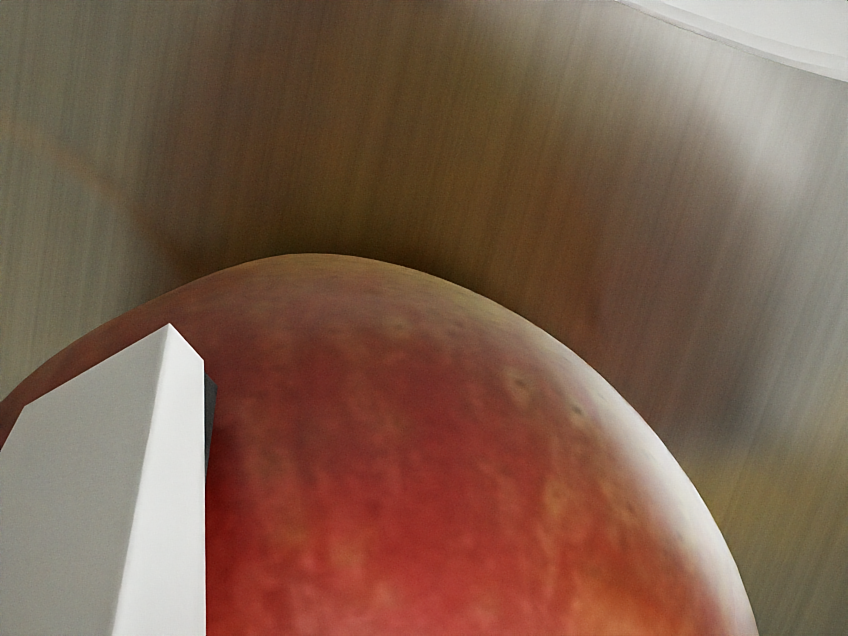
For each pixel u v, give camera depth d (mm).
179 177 160
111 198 162
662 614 122
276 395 121
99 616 92
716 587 128
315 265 139
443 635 114
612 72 149
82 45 155
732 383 162
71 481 106
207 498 116
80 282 166
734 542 170
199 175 159
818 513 168
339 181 158
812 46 115
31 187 162
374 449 118
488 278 160
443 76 152
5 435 128
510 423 123
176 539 101
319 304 130
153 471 103
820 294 157
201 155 158
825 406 162
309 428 119
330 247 161
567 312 161
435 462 118
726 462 166
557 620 117
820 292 157
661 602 122
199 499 106
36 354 171
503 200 156
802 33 115
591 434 127
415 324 128
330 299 130
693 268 157
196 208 161
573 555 119
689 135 151
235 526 115
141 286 166
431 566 115
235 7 151
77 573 97
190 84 155
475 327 131
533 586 117
